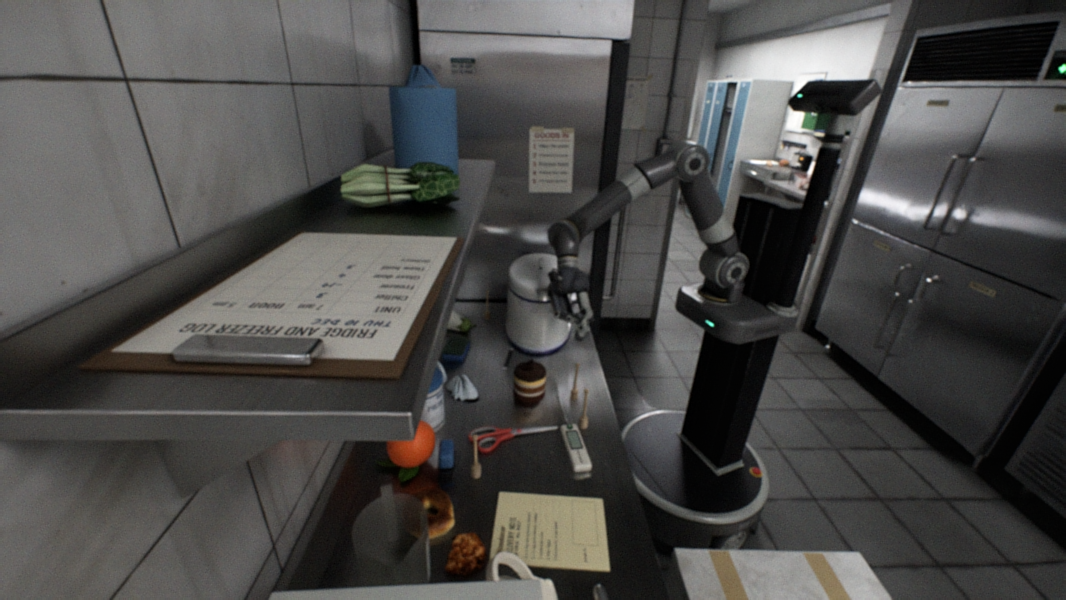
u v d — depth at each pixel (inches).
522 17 51.80
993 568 66.18
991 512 75.40
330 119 30.77
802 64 176.14
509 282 54.62
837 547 68.28
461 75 54.11
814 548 67.96
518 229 62.65
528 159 58.67
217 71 19.11
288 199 24.34
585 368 51.72
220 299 16.06
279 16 23.94
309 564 26.80
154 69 15.82
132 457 15.24
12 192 11.43
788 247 53.86
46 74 12.19
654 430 75.76
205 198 18.53
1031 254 71.57
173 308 15.40
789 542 68.71
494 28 52.16
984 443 78.75
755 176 179.16
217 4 19.03
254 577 22.68
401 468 37.00
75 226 13.11
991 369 77.24
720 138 211.56
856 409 99.20
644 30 97.15
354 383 12.21
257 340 12.86
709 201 49.46
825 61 162.95
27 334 11.30
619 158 108.60
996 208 76.88
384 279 18.25
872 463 84.50
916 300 90.89
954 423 83.53
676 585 40.14
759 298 56.57
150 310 15.10
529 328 52.93
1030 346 71.51
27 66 11.68
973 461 83.99
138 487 15.52
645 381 105.96
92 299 13.03
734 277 54.06
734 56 232.03
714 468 67.92
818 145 165.95
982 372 78.70
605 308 125.88
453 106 34.23
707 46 251.12
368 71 38.32
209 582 19.30
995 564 66.78
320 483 30.32
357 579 28.71
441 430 41.50
